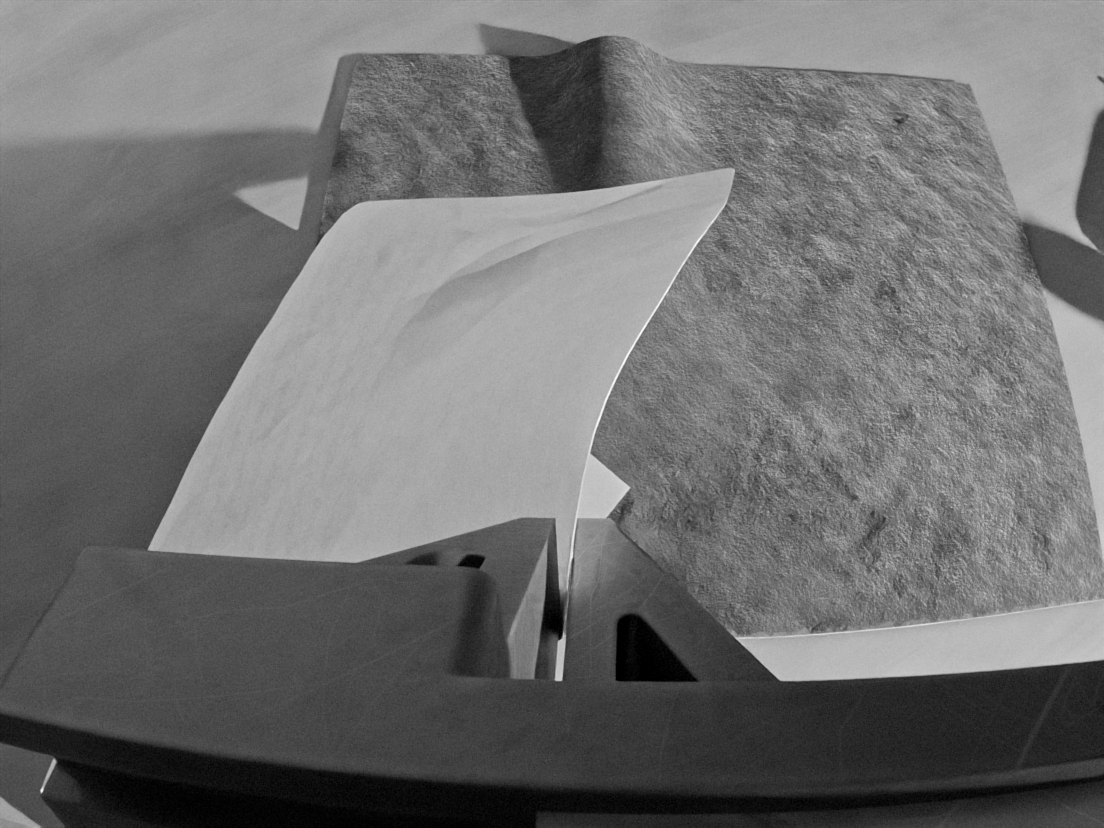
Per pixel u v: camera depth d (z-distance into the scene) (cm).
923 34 36.8
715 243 31.4
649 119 32.4
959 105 34.7
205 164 33.2
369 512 16.0
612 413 28.8
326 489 18.2
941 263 31.4
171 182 32.8
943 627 26.4
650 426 28.7
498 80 34.4
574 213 26.1
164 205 32.4
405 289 24.5
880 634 26.4
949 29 37.1
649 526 27.4
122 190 32.7
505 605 6.5
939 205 32.5
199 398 29.2
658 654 8.3
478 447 13.7
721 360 29.6
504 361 15.5
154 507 27.7
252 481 21.0
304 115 34.1
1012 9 38.1
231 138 33.7
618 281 15.6
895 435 28.7
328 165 33.1
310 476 19.2
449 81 34.4
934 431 28.7
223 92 34.7
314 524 17.6
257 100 34.5
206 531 21.0
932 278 31.1
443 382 17.4
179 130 33.9
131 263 31.4
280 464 20.6
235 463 22.1
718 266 31.1
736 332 30.1
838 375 29.5
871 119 34.1
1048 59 36.8
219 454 23.0
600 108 32.4
